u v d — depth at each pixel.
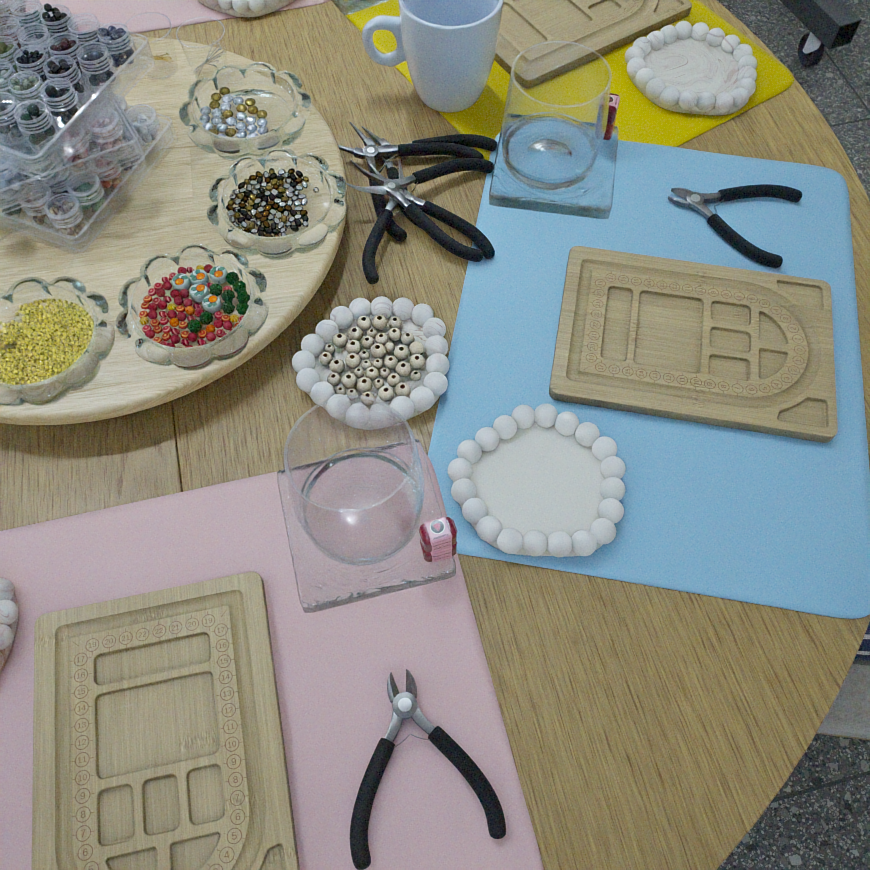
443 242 0.669
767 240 0.686
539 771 0.491
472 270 0.672
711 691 0.513
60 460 0.591
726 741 0.499
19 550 0.557
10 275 0.626
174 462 0.590
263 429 0.603
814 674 0.518
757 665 0.521
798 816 1.166
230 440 0.599
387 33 0.814
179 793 0.476
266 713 0.497
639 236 0.688
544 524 0.558
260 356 0.633
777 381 0.608
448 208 0.705
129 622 0.526
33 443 0.598
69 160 0.620
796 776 1.191
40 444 0.597
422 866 0.467
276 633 0.530
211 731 0.495
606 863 0.468
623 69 0.788
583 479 0.574
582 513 0.562
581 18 0.814
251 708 0.501
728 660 0.522
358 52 0.802
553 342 0.638
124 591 0.544
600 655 0.524
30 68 0.599
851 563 0.552
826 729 0.799
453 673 0.518
